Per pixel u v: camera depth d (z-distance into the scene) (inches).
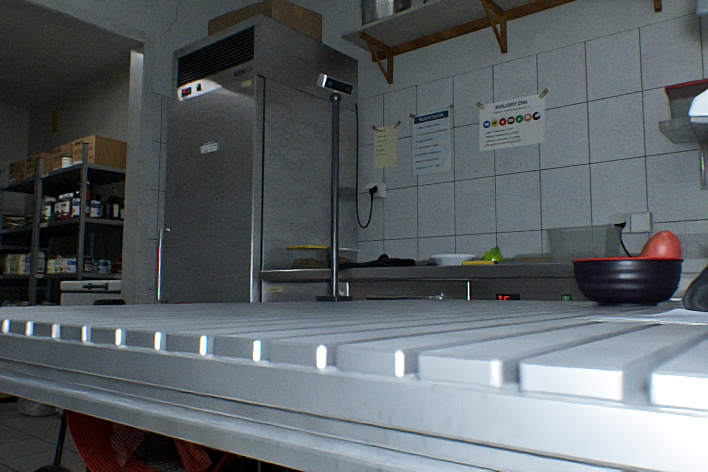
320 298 50.62
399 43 112.87
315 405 10.56
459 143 104.08
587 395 7.72
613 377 7.54
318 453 10.94
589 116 89.78
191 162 106.84
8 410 149.18
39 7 99.72
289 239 100.93
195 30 124.66
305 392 10.73
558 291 63.71
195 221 104.66
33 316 20.53
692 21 81.58
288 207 101.18
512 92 98.30
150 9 116.36
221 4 130.63
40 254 176.49
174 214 109.05
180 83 113.72
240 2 135.07
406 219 110.15
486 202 99.83
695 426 6.94
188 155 107.62
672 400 7.11
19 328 18.10
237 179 97.98
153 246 113.74
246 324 16.50
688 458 6.96
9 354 18.39
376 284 79.65
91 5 106.73
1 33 160.38
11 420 137.90
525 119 96.33
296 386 10.88
